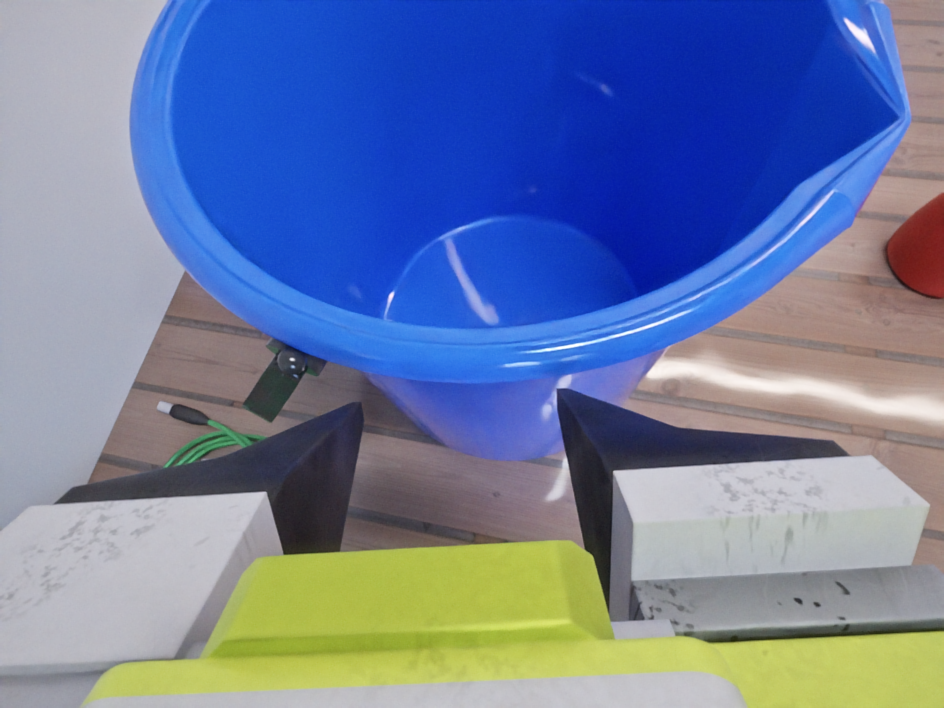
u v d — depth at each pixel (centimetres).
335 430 11.8
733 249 15.4
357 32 29.8
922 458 37.1
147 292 45.6
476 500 39.1
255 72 25.9
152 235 45.2
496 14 31.5
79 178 37.9
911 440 37.7
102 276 41.0
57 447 39.5
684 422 39.7
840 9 18.5
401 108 35.2
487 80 35.4
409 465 40.6
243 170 25.3
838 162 16.2
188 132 21.0
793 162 21.3
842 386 39.6
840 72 18.6
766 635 6.6
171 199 18.0
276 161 28.4
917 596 6.7
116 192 41.1
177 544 7.2
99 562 7.0
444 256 46.6
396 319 44.7
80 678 5.7
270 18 25.7
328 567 5.0
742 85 24.8
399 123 36.0
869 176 15.7
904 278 41.6
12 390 35.5
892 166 46.4
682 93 29.2
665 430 9.8
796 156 21.1
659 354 25.1
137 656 5.7
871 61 17.6
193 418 42.7
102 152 39.4
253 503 7.9
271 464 9.5
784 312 42.3
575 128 37.2
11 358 35.2
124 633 6.0
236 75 24.7
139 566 6.9
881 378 39.5
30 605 6.4
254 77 25.9
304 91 29.3
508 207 46.5
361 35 30.1
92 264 40.0
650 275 39.8
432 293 45.3
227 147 24.1
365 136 34.8
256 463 9.7
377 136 35.6
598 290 43.8
